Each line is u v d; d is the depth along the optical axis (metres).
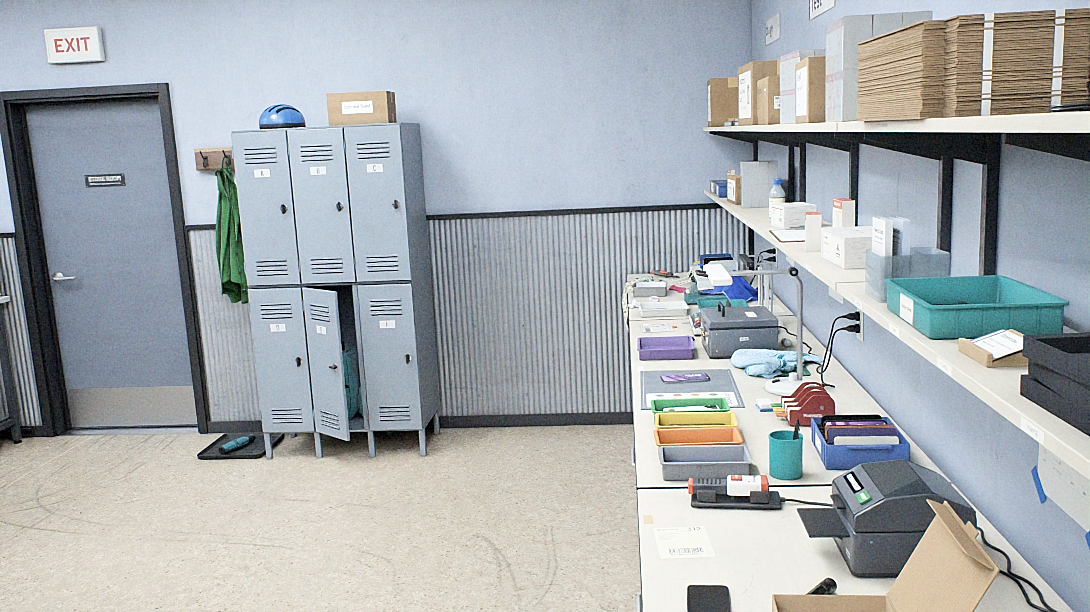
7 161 5.476
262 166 4.850
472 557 3.843
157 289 5.701
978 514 1.897
